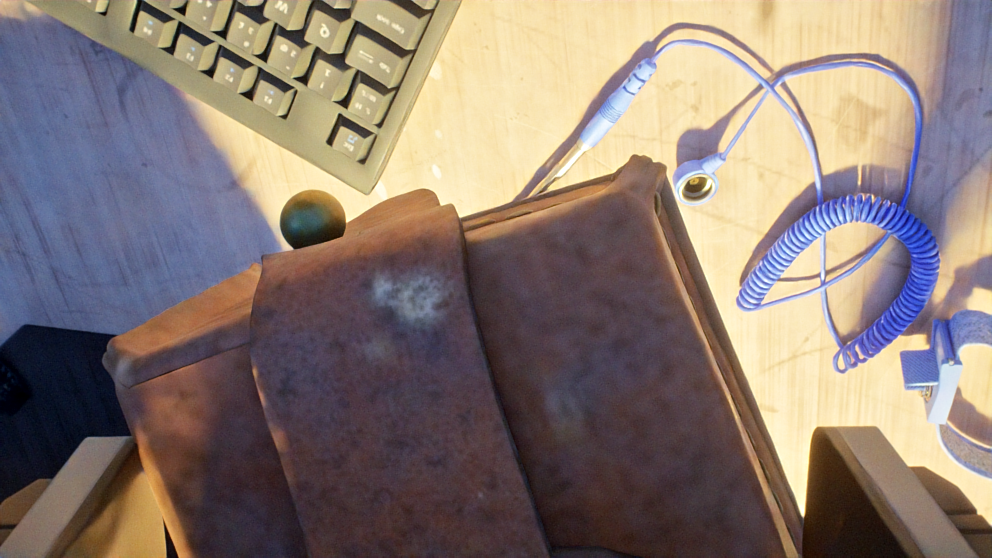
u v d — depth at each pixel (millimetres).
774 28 410
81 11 477
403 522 119
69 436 552
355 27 450
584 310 115
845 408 500
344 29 448
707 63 426
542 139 468
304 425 120
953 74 400
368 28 446
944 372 437
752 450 152
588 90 448
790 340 488
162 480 129
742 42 417
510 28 443
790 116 428
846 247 453
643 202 112
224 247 560
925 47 398
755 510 114
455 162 488
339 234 135
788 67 417
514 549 116
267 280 123
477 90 464
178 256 574
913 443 499
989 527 118
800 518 160
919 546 107
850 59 408
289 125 478
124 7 470
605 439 117
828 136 428
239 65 468
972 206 427
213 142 523
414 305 115
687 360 113
